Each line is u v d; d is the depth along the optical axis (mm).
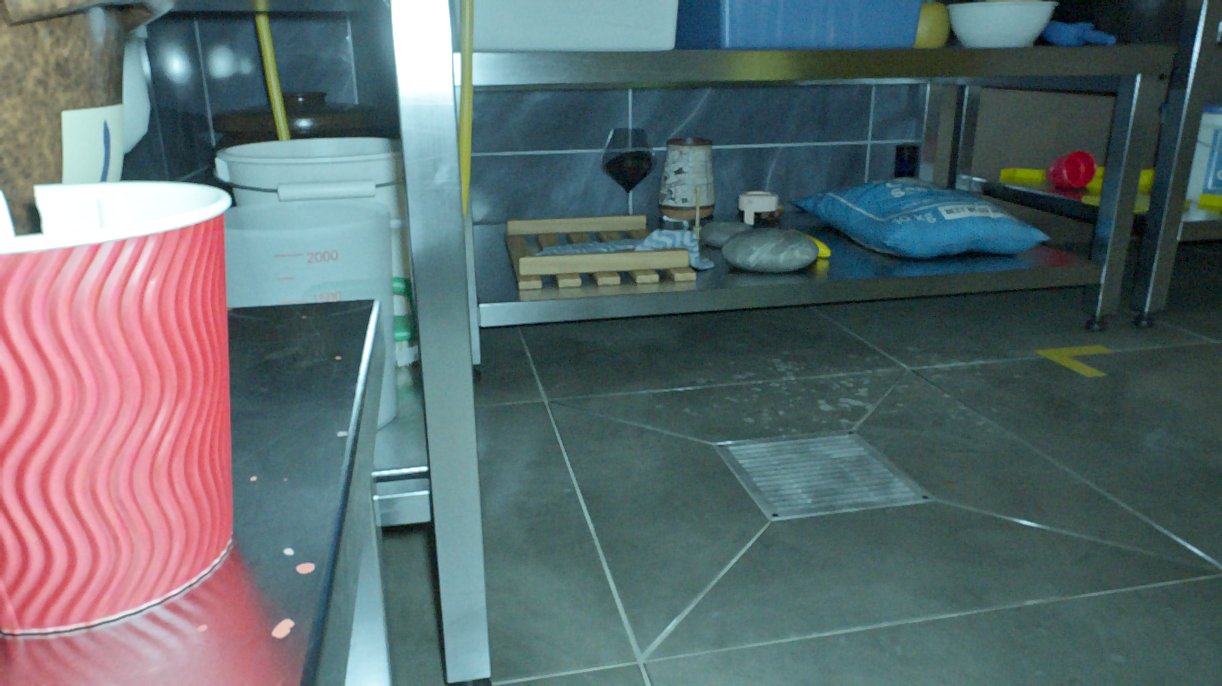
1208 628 764
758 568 862
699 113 2005
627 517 959
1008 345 1512
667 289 1394
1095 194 1847
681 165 1823
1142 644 744
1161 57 1418
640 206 2044
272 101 1332
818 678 707
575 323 1662
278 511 258
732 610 796
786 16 1358
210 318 211
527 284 1397
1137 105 1449
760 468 1077
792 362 1439
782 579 843
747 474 1059
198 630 204
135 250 185
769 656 733
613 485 1031
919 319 1667
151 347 195
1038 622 774
